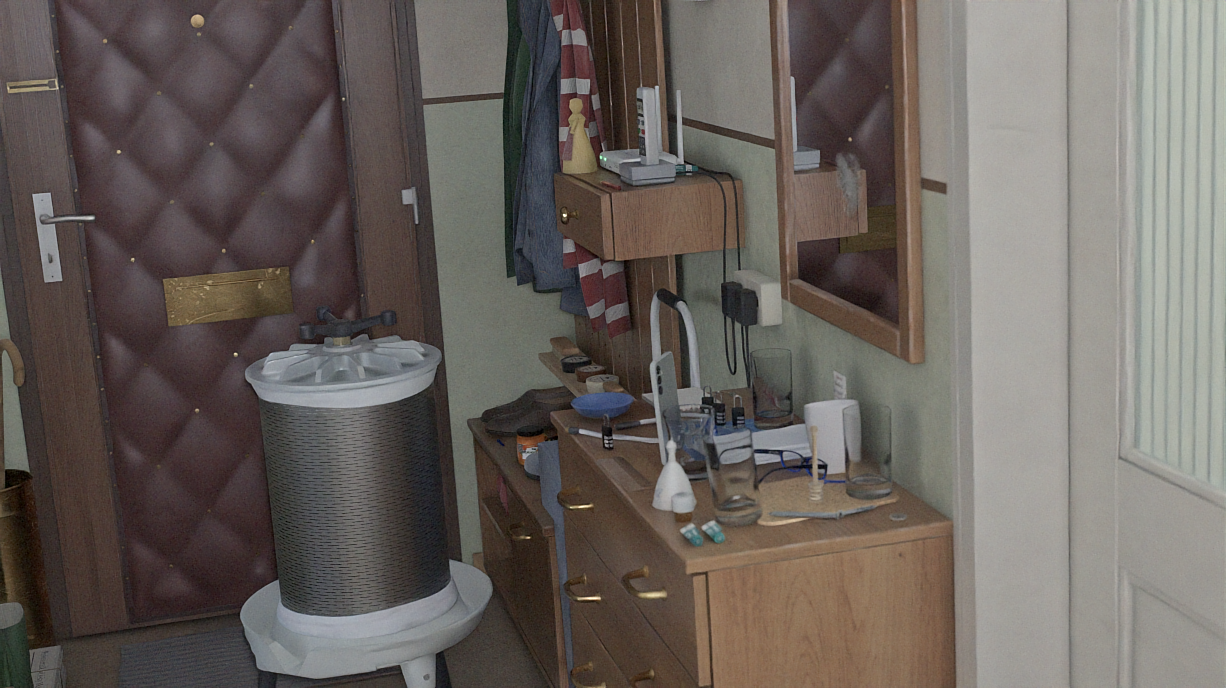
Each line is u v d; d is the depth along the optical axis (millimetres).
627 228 2973
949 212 2193
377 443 3026
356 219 4203
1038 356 2201
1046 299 2187
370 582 3071
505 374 4401
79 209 4036
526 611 3851
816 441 2380
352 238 4206
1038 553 2259
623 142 3661
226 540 4272
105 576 4228
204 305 4136
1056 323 2198
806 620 2272
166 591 4261
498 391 4405
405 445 3060
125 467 4175
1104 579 2191
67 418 4129
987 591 2251
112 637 4242
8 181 4002
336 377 3021
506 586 4228
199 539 4256
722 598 2235
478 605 3280
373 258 4236
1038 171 2148
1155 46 1967
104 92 3985
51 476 4147
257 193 4127
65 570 4200
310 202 4155
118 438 4162
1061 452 2237
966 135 2120
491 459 4015
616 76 3654
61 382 4108
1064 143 2150
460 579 3385
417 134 4218
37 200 4008
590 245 3068
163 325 4130
